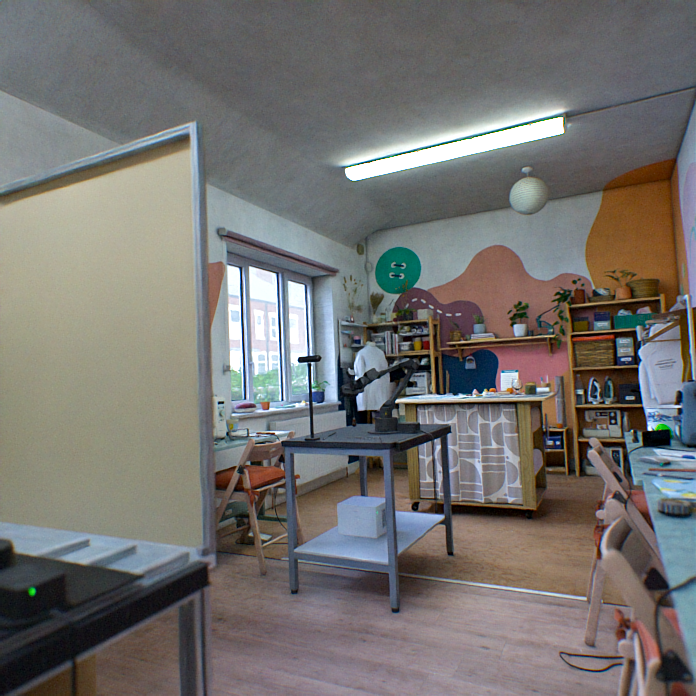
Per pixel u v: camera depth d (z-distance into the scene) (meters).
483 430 4.116
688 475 1.791
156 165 1.264
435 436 3.019
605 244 5.730
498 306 6.212
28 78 2.855
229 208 4.463
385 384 6.116
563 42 3.105
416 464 4.343
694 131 3.985
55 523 1.397
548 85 3.568
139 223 1.285
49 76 2.896
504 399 3.970
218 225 4.321
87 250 1.368
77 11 2.656
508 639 2.226
